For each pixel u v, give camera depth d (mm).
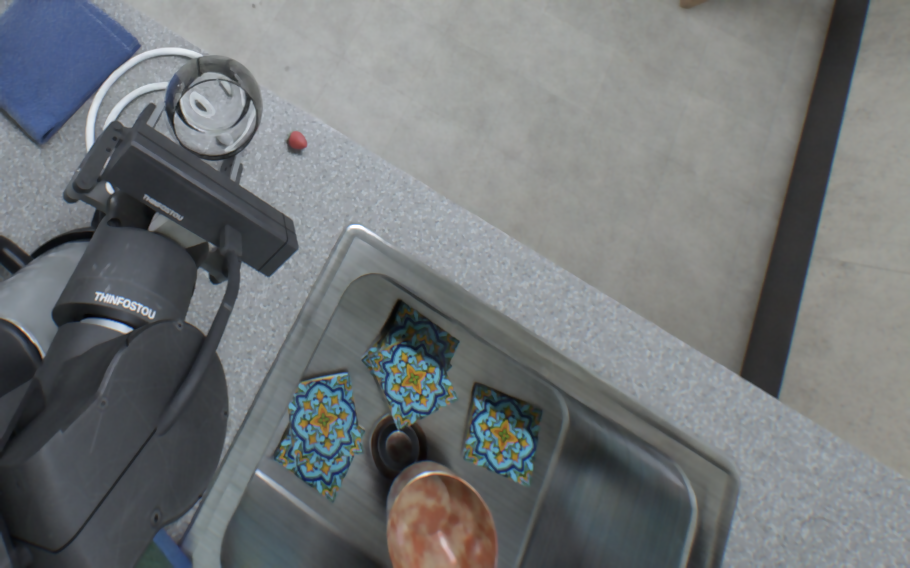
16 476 123
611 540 506
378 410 620
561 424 620
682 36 1578
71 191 257
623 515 509
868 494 466
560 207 1407
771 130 1490
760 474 469
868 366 1073
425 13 1581
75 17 580
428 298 506
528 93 1508
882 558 451
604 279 1351
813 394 1132
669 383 490
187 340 168
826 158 1385
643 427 476
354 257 516
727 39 1578
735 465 468
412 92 1500
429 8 1587
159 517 131
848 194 1288
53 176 536
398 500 588
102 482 127
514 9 1593
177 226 235
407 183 543
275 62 1519
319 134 557
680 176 1442
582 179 1432
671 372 493
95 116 552
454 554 558
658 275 1358
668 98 1513
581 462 578
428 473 547
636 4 1609
